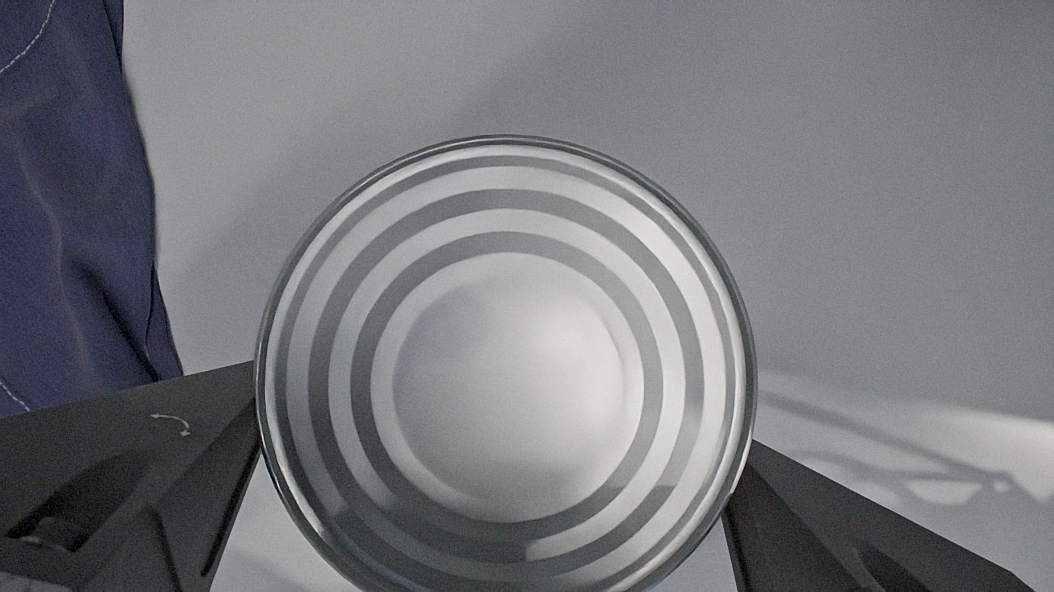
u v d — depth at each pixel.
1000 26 0.211
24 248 0.192
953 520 0.211
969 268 0.211
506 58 0.204
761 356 0.208
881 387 0.210
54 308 0.193
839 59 0.209
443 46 0.203
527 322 0.093
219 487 0.078
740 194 0.207
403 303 0.092
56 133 0.190
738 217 0.207
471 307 0.093
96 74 0.185
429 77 0.203
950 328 0.211
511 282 0.093
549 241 0.093
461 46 0.203
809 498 0.092
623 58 0.205
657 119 0.206
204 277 0.200
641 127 0.206
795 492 0.093
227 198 0.200
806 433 0.208
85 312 0.176
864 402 0.209
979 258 0.211
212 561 0.079
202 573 0.076
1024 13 0.212
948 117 0.210
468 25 0.203
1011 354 0.212
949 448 0.211
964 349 0.211
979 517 0.212
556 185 0.093
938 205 0.210
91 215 0.179
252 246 0.200
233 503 0.086
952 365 0.211
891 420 0.210
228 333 0.200
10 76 0.192
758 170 0.207
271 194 0.201
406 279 0.092
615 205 0.094
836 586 0.073
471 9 0.203
